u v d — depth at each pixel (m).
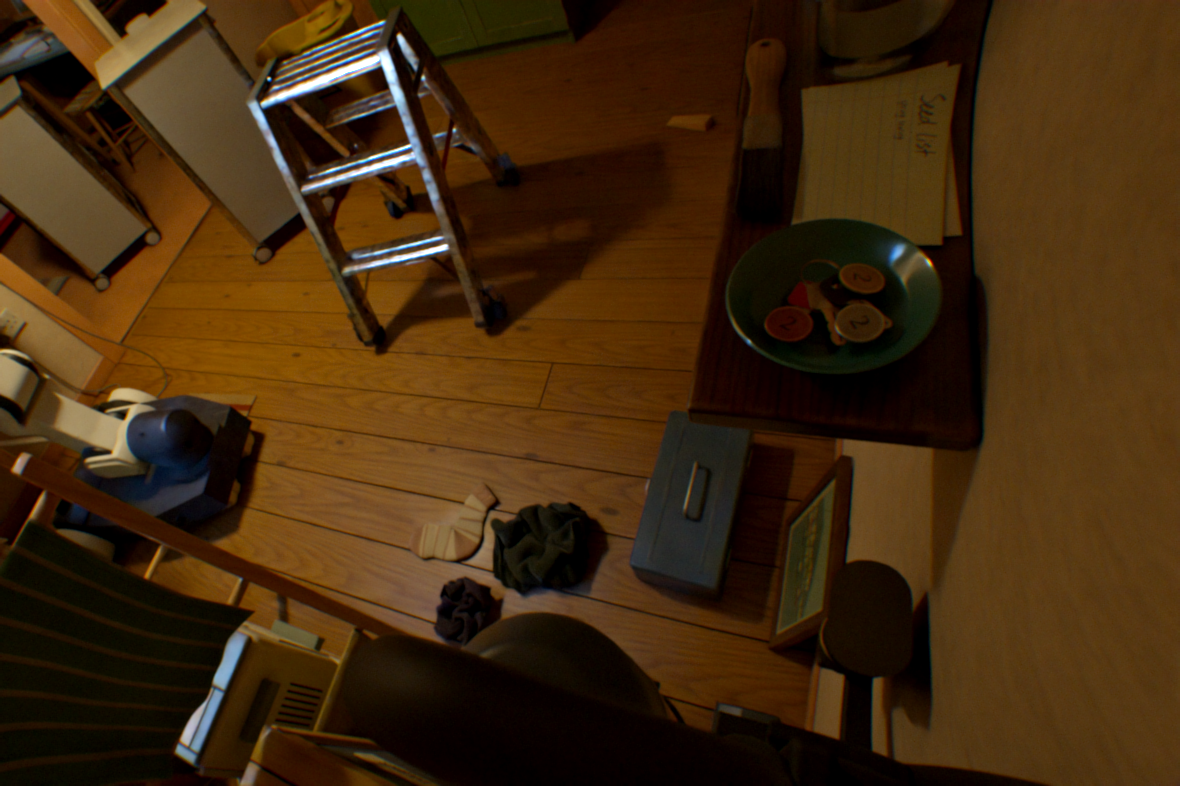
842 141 0.415
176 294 2.715
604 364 1.616
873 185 0.386
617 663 0.248
